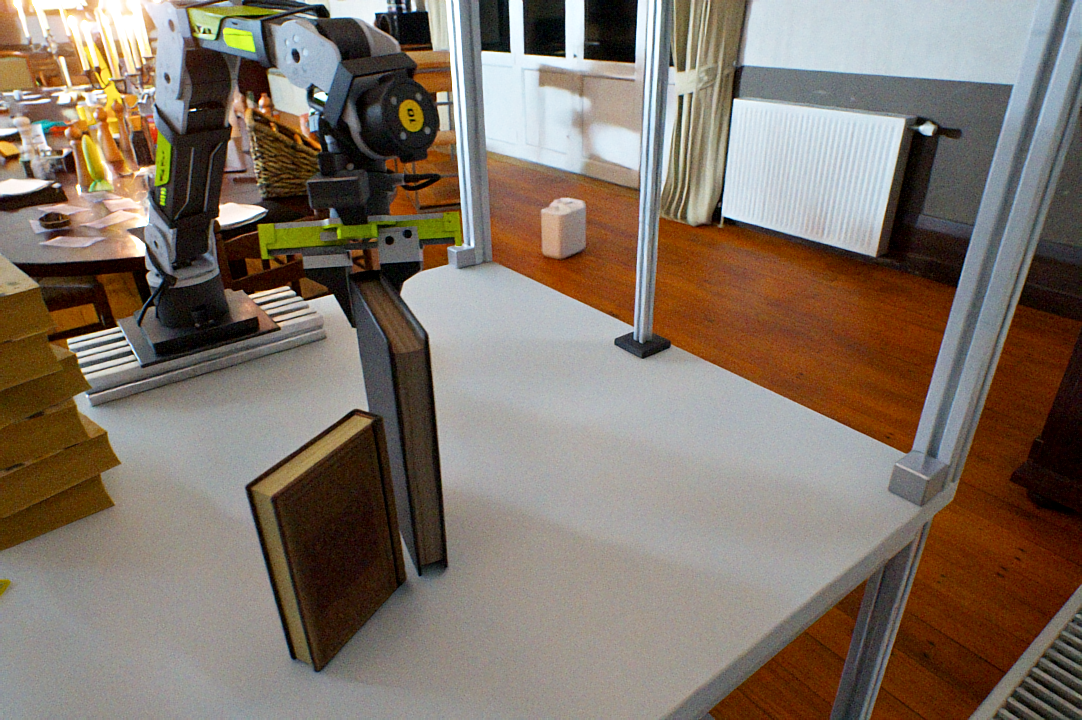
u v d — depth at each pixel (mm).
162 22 716
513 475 765
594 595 610
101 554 669
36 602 617
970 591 1759
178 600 615
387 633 578
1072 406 1892
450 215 656
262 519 488
